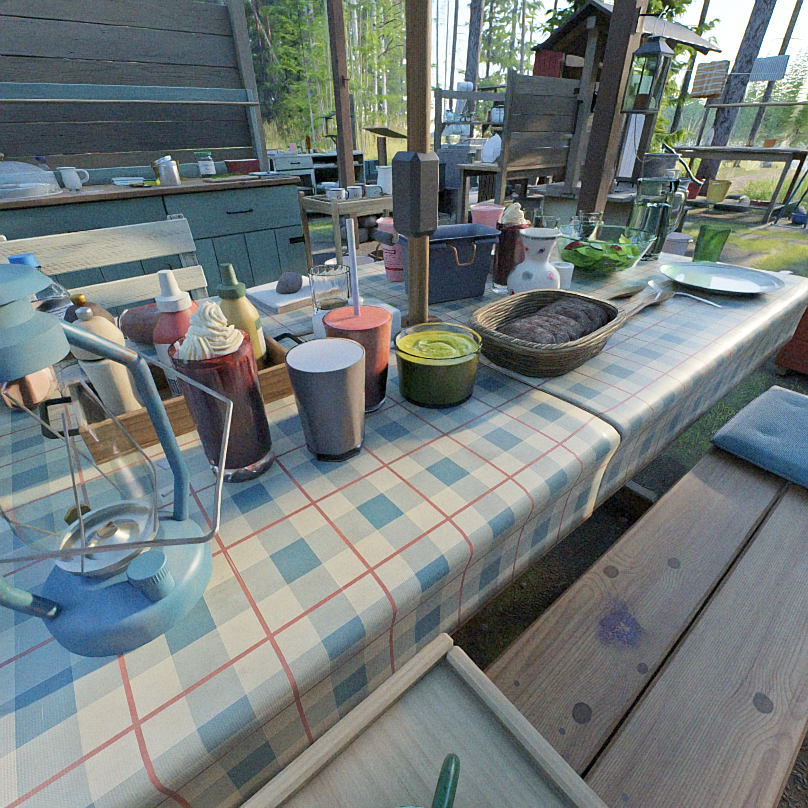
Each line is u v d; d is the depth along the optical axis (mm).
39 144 2004
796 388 2045
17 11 1793
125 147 2206
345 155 4029
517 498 444
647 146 3535
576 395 604
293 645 317
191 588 335
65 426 250
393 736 258
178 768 266
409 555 382
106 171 2107
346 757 249
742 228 5304
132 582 296
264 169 2545
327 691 360
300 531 405
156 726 273
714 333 780
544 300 809
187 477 366
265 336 675
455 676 286
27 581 364
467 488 450
